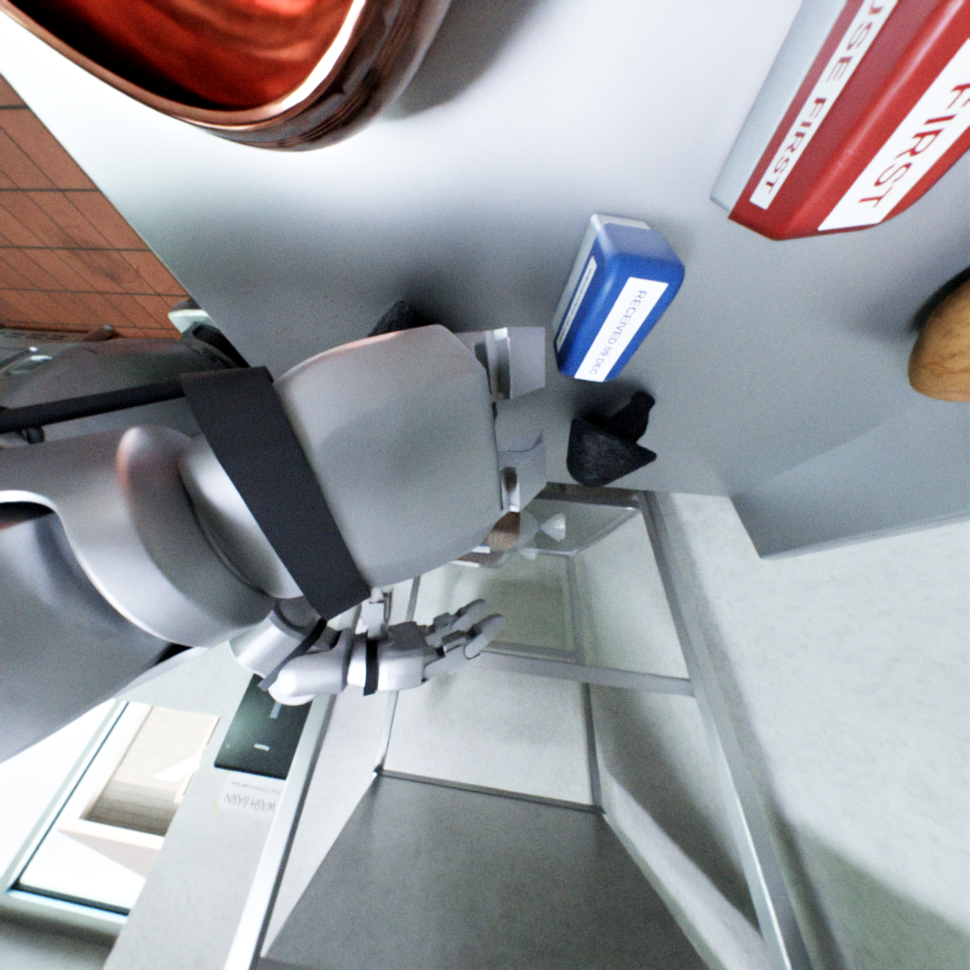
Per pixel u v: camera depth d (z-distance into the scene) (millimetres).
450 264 173
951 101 69
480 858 431
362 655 239
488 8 100
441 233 160
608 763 682
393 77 76
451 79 114
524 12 100
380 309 204
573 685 942
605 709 720
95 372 249
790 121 93
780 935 252
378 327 172
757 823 290
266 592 65
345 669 233
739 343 197
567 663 392
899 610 242
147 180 154
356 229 163
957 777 207
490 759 865
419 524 78
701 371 219
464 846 450
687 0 95
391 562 77
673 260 111
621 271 111
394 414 63
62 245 950
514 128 124
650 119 117
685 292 172
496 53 108
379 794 552
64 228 902
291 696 219
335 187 148
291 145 86
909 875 225
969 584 209
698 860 414
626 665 644
